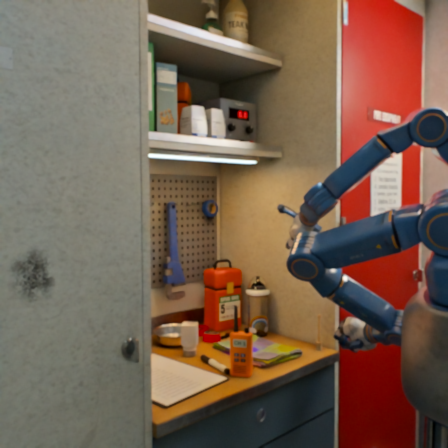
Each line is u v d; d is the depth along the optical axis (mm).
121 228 932
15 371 802
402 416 1785
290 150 1565
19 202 797
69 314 865
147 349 988
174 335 1579
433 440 1069
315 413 1406
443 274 944
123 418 950
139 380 973
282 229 1603
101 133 896
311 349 1467
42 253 827
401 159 1706
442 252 939
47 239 832
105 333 916
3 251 782
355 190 1508
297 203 1552
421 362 1022
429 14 1797
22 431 814
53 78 829
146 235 977
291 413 1327
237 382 1209
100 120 894
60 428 860
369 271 1584
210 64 1545
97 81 887
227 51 1408
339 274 1170
